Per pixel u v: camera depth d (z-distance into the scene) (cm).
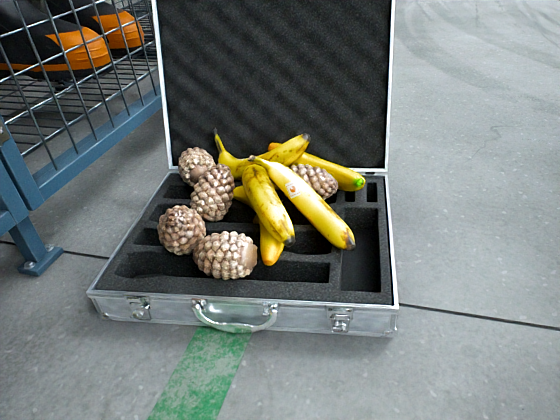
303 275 60.1
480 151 89.9
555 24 161.8
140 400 49.5
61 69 92.0
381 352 52.6
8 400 50.5
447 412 46.1
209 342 55.3
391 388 48.7
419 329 54.9
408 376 49.8
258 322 55.7
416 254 66.1
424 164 87.1
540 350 51.4
